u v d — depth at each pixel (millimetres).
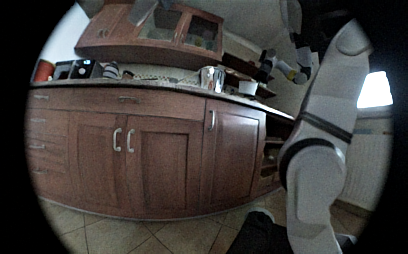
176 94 432
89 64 332
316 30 110
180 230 410
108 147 324
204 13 705
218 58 783
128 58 694
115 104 332
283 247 189
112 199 311
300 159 123
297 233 108
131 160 361
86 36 331
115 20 415
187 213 445
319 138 119
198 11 680
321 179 89
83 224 198
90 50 428
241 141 559
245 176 576
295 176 123
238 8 730
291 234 118
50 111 172
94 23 335
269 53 427
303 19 124
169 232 381
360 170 248
